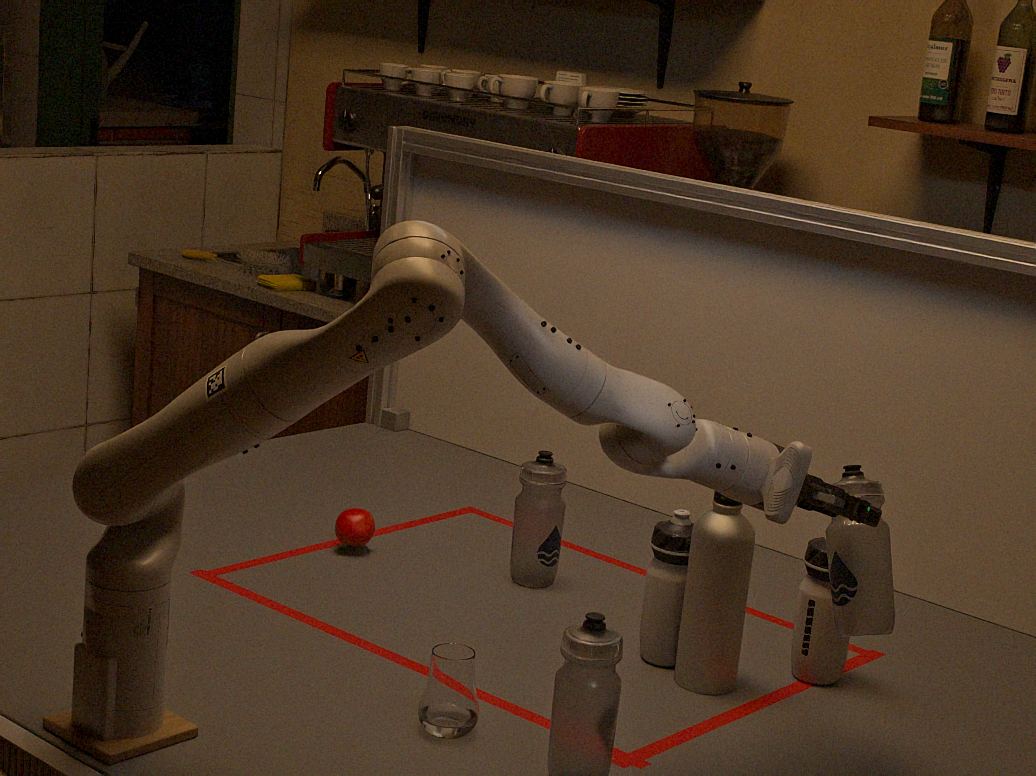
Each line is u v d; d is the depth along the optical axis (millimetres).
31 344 4227
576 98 3551
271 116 4684
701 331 2928
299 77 4605
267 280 3861
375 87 3796
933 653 2501
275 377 1777
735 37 3721
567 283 3101
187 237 4503
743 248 2856
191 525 2727
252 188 4626
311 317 3751
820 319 2779
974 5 3365
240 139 4775
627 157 3457
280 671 2219
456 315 1717
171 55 8458
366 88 3761
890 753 2157
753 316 2859
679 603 2325
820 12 3583
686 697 2263
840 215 2689
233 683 2170
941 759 2154
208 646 2274
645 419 1845
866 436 2750
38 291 4208
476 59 4199
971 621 2646
